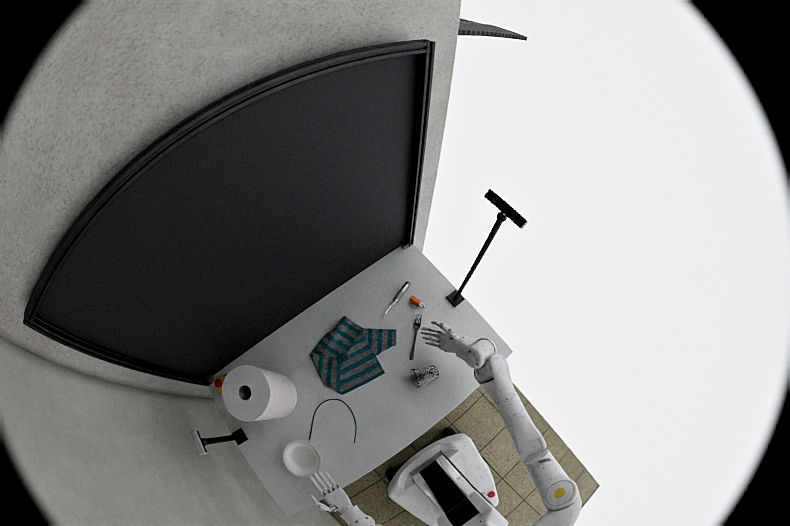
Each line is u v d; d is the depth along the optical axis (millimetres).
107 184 243
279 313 984
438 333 933
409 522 1220
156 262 443
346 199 752
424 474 1052
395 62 456
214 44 239
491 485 1036
